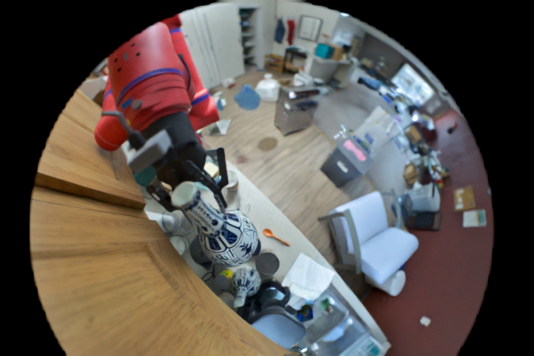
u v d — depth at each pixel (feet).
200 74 3.981
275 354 0.570
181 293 0.502
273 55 4.118
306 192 5.304
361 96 5.672
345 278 5.163
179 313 0.401
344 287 2.205
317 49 2.055
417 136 3.169
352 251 3.870
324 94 5.593
